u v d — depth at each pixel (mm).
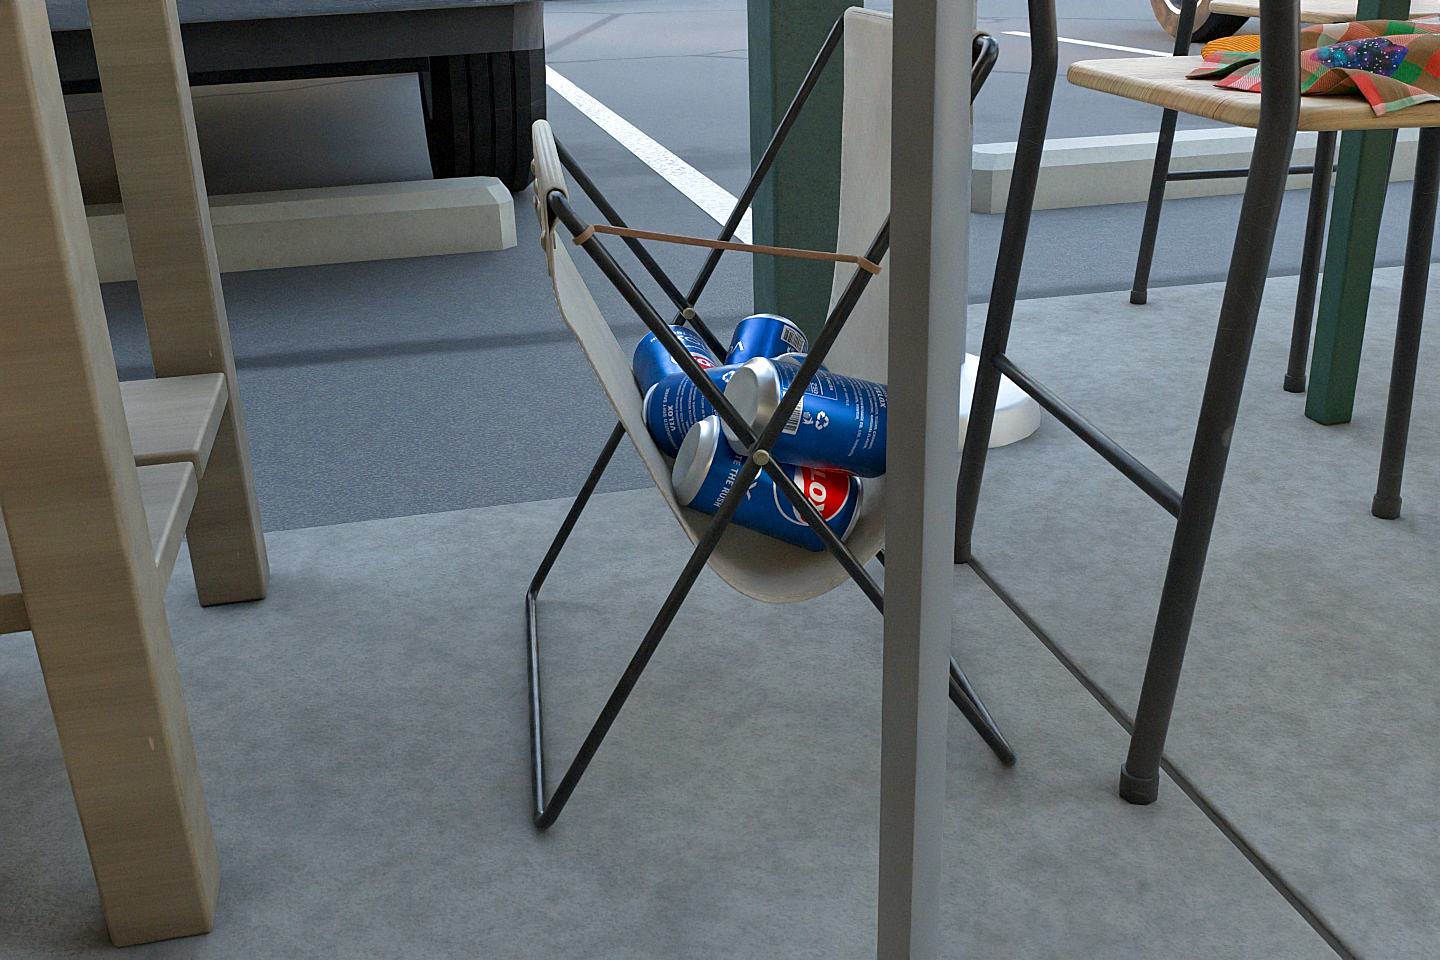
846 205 1099
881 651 1128
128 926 810
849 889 849
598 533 1368
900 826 663
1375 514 1346
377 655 1147
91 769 768
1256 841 879
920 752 642
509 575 1284
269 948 813
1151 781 913
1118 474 1471
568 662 1127
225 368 1167
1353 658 1091
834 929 815
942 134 535
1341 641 1117
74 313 677
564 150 1076
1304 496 1400
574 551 1330
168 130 1087
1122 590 1216
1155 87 931
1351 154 1485
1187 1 1902
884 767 660
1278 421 1610
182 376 1145
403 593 1255
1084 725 1014
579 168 1084
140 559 752
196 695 1094
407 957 803
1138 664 1094
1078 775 955
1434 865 848
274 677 1117
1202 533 856
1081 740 996
